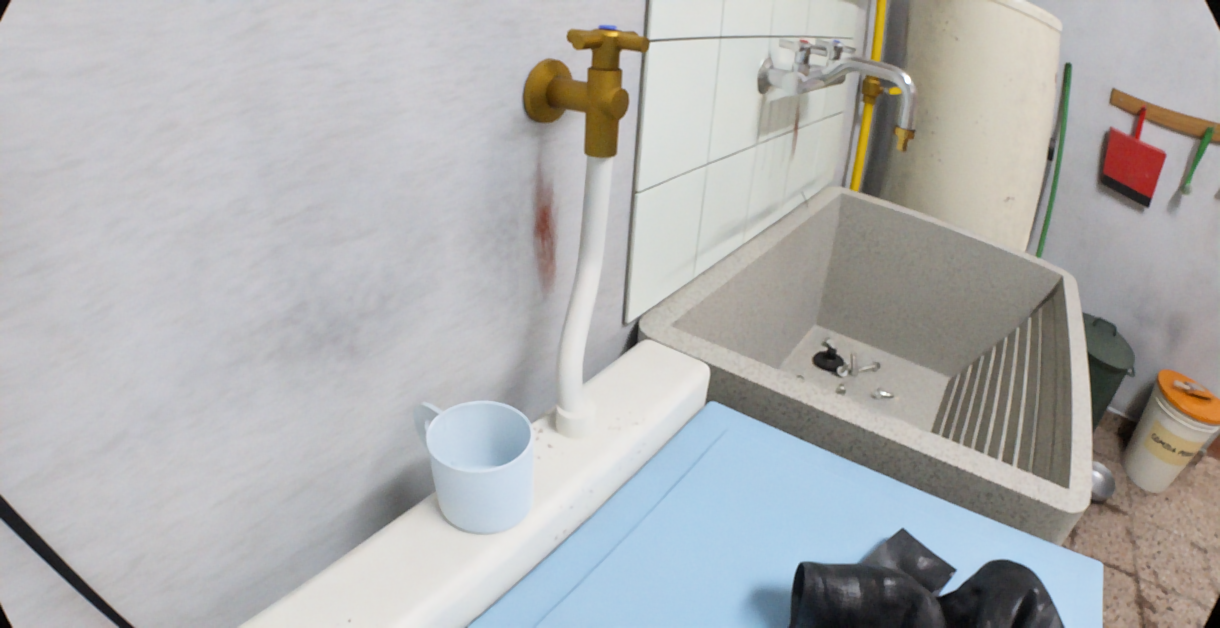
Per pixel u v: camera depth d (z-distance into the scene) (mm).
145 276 252
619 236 626
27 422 199
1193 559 1211
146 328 260
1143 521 1366
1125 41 1307
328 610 314
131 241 238
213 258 288
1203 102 1220
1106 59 1379
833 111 1068
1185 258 1412
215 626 336
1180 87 1248
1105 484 1523
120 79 199
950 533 426
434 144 396
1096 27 1356
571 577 398
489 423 415
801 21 814
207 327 297
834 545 423
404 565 354
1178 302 1473
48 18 161
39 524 212
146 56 206
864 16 1102
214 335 303
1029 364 842
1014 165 1118
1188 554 1229
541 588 388
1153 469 1452
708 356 649
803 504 460
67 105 180
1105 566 1240
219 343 307
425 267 429
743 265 844
